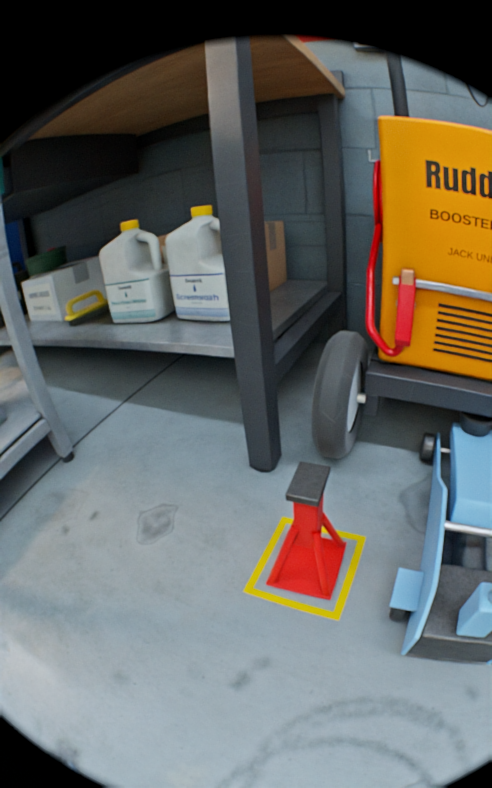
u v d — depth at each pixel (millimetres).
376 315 1068
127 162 856
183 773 260
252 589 502
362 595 479
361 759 271
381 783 235
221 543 577
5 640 384
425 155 381
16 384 1198
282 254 984
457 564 420
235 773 265
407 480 662
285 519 611
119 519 624
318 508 424
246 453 762
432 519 495
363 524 588
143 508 647
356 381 647
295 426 829
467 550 425
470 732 266
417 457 713
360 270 1000
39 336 906
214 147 365
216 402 936
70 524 612
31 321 1116
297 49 348
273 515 621
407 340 540
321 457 737
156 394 998
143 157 969
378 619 442
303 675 384
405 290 512
